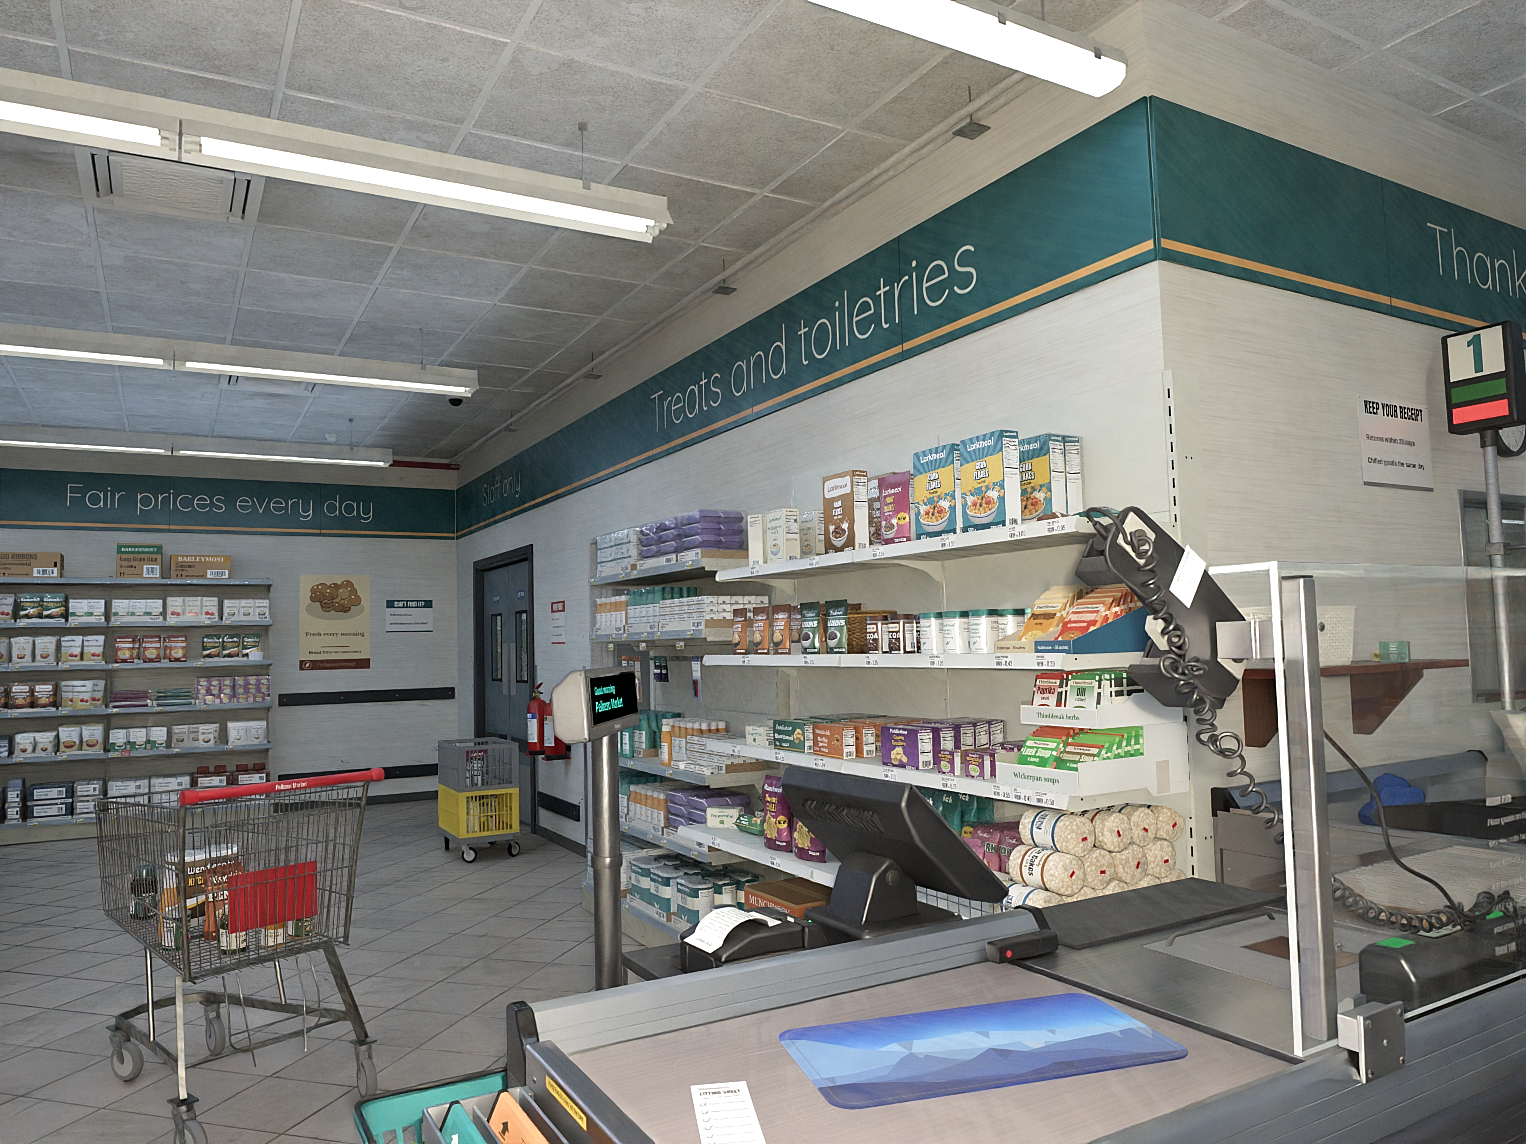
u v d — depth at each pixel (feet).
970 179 11.920
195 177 12.794
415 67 10.658
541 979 14.238
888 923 5.228
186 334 19.306
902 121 12.060
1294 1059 3.701
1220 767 9.551
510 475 27.564
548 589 24.853
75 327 18.687
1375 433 11.174
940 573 12.224
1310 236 10.789
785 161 13.008
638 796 16.724
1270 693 9.519
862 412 13.727
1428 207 12.012
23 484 27.210
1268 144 10.549
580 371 21.452
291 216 14.228
